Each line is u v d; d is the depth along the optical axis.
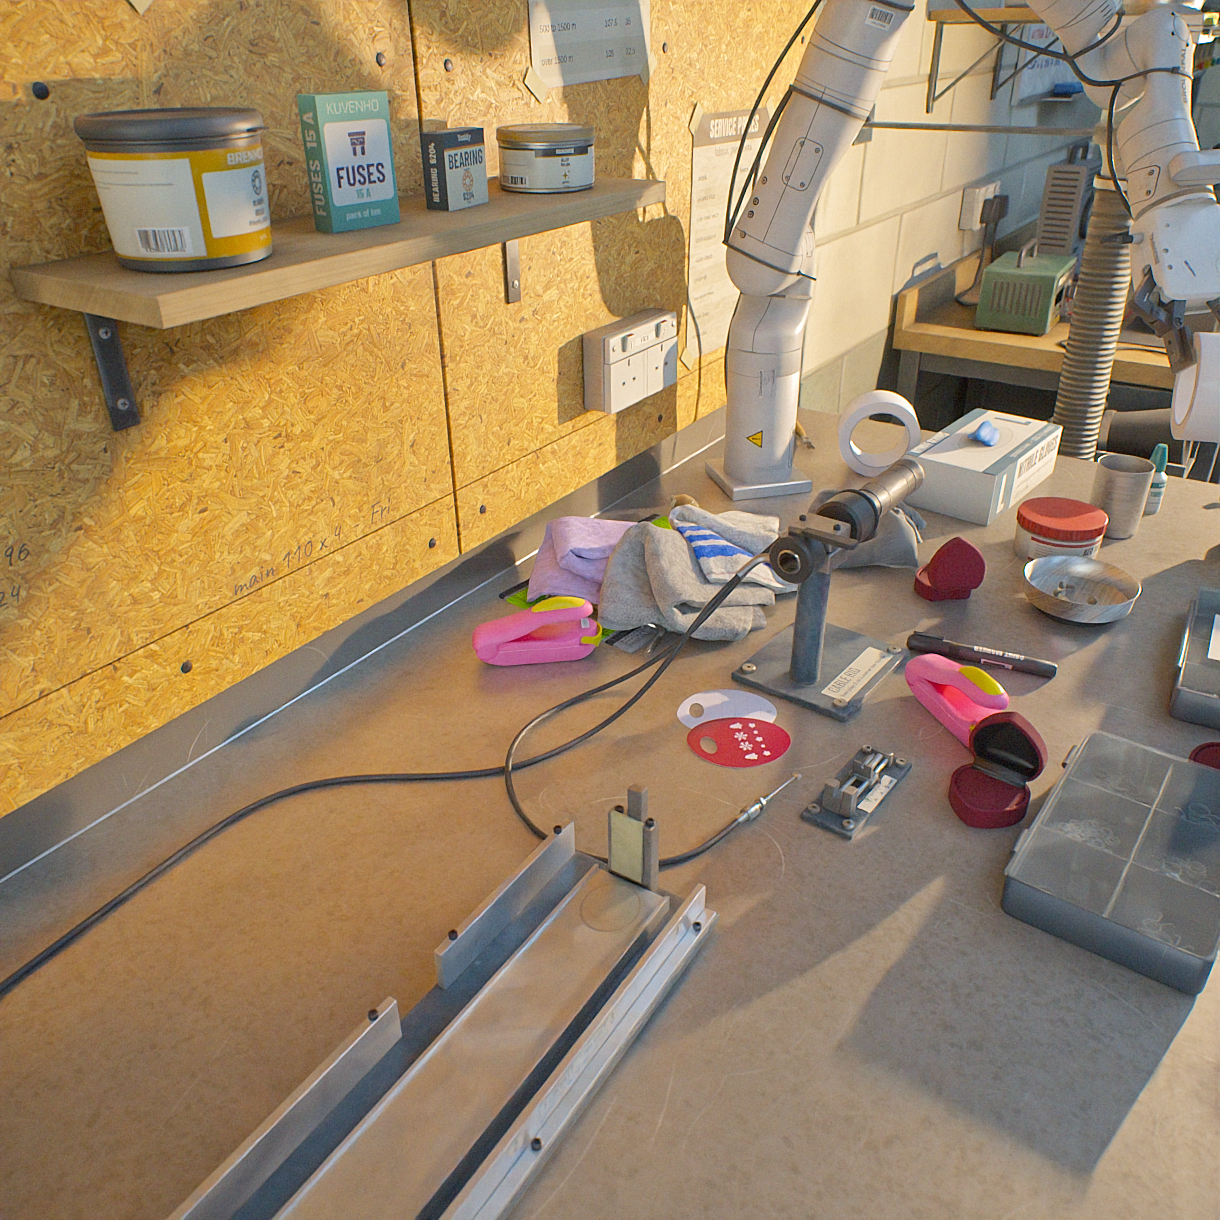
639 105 1.137
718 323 1.419
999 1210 0.544
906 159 1.938
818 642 0.942
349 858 0.782
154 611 0.795
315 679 0.982
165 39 0.683
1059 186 2.298
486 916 0.679
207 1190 0.516
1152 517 1.291
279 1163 0.558
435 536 1.046
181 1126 0.592
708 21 1.204
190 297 0.583
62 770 0.766
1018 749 0.824
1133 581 1.073
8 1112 0.602
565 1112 0.580
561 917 0.699
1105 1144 0.575
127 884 0.761
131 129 0.573
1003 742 0.830
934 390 2.493
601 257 1.154
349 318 0.877
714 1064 0.623
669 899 0.725
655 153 1.187
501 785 0.854
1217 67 4.119
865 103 1.115
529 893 0.722
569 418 1.187
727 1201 0.550
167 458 0.768
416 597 1.072
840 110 1.108
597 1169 0.567
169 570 0.796
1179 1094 0.601
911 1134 0.582
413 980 0.681
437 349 0.976
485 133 0.952
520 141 0.868
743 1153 0.574
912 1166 0.566
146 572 0.780
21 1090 0.614
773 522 1.226
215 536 0.823
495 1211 0.532
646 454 1.387
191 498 0.795
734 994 0.667
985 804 0.800
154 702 0.817
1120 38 1.090
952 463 1.276
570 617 0.996
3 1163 0.575
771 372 1.290
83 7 0.636
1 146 0.619
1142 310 1.054
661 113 1.176
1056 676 0.983
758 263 1.215
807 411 1.659
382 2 0.818
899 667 1.001
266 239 0.648
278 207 0.790
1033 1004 0.657
